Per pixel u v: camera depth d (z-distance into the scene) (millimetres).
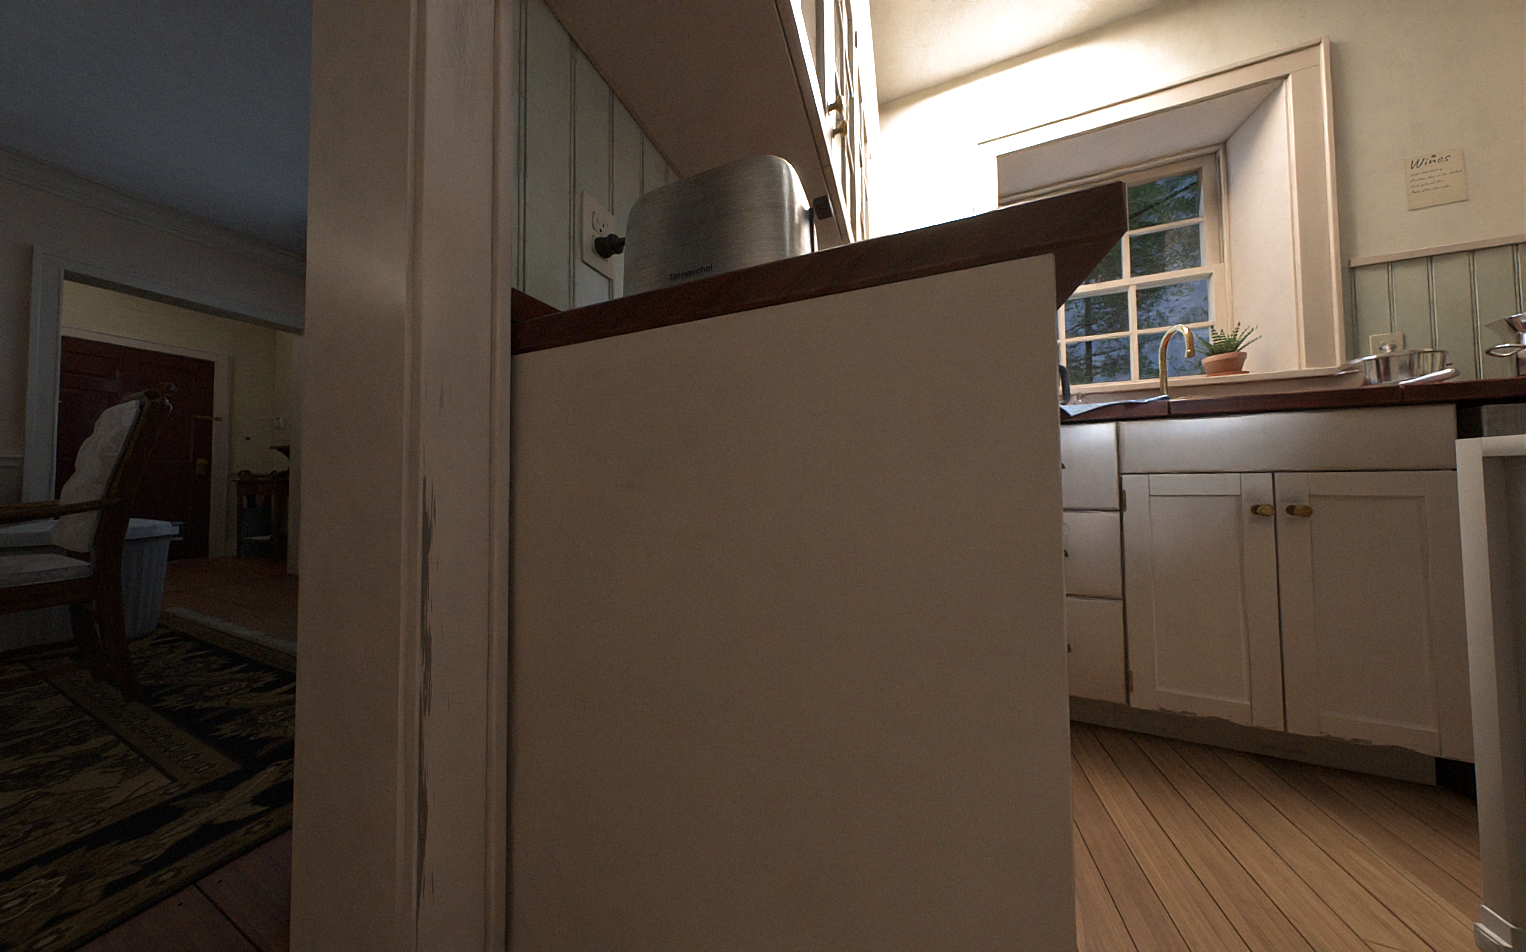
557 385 451
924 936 293
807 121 736
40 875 699
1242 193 1537
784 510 343
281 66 1683
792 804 334
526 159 521
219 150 2101
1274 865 706
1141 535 1022
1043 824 267
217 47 1608
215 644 1715
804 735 332
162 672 1462
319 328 456
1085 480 1070
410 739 380
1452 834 763
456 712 413
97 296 3347
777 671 342
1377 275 1270
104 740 1071
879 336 316
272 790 889
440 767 398
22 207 2134
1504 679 499
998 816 277
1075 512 1078
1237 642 956
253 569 3295
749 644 353
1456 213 1211
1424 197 1235
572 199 592
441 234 408
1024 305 278
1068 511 1085
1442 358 1058
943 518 295
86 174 2254
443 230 410
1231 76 1401
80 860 727
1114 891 664
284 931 615
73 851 745
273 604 2316
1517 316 1038
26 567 1119
